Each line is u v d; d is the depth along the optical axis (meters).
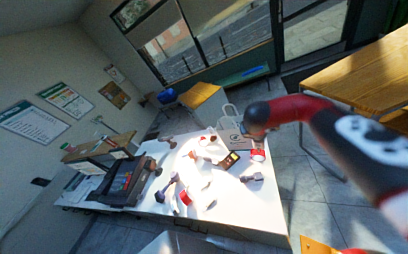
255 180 0.798
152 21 2.560
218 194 0.860
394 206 0.175
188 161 1.174
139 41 2.867
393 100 0.735
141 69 3.401
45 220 2.039
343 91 0.891
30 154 2.027
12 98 2.001
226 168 0.925
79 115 2.576
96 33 2.971
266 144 0.943
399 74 0.815
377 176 0.191
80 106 2.618
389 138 0.202
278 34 2.438
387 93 0.771
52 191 2.134
